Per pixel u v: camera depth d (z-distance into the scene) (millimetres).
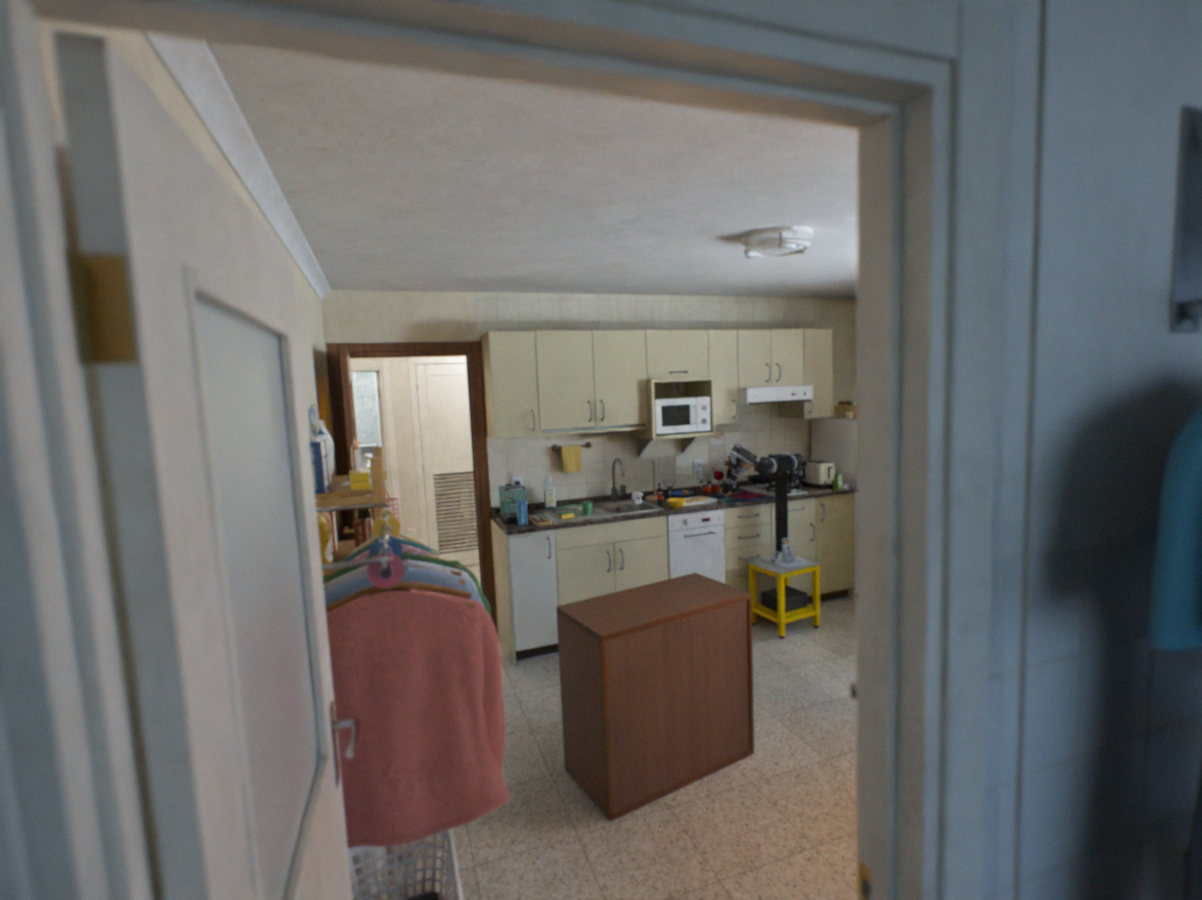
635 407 4186
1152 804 871
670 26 519
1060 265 714
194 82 1240
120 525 508
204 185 697
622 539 3961
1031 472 664
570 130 1637
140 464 509
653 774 2485
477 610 1567
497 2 469
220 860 589
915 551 688
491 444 4195
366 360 5609
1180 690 871
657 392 4598
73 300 477
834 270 3849
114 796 460
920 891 719
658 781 2501
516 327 4188
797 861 2142
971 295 650
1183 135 765
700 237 2859
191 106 1272
